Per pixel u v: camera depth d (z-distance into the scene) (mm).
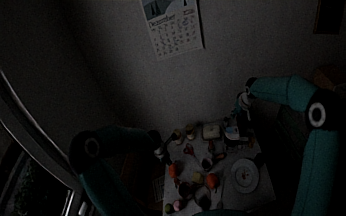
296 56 681
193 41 651
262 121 1076
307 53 655
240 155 788
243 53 702
